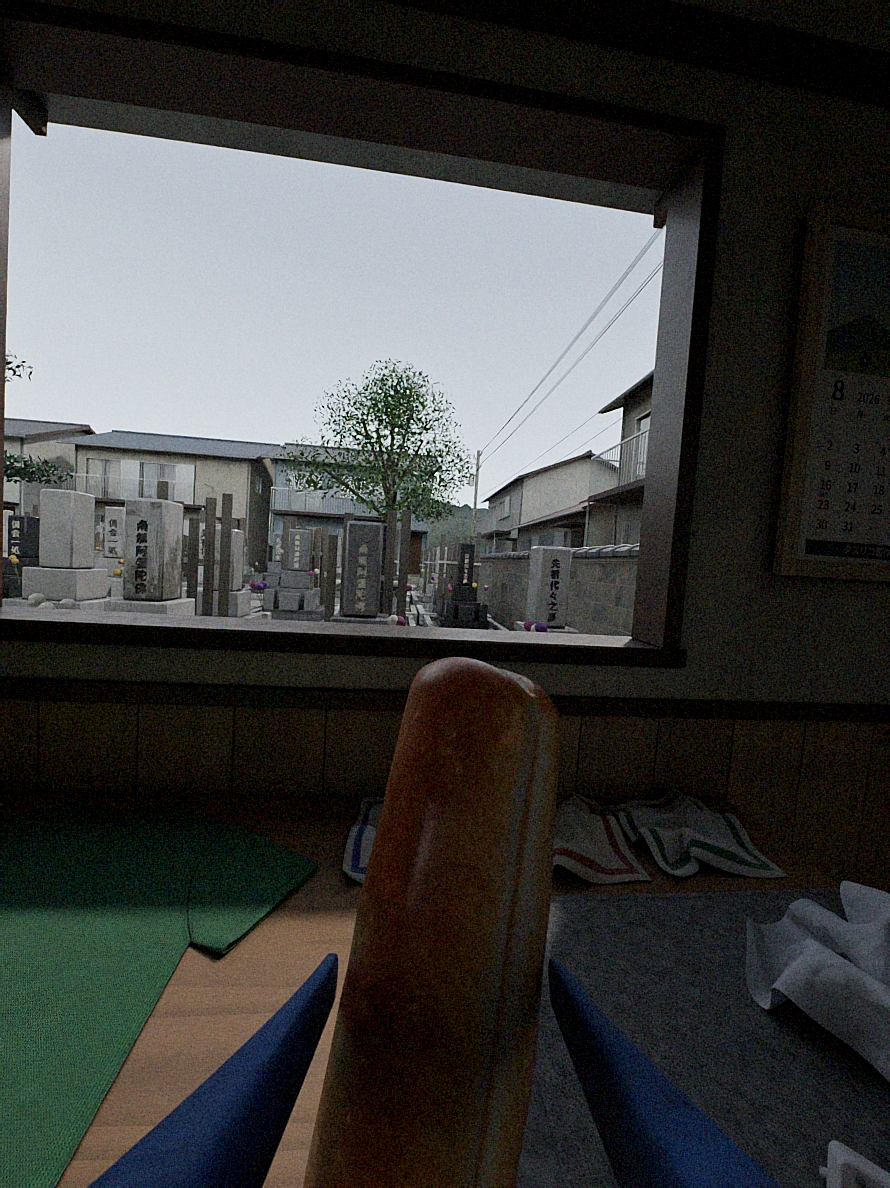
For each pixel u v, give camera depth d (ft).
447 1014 0.286
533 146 2.385
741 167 2.333
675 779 2.500
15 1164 0.834
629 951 1.423
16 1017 1.098
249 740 2.233
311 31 2.069
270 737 2.244
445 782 0.344
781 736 2.556
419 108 2.220
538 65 2.189
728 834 2.082
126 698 2.142
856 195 2.412
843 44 2.324
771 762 2.560
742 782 2.547
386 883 0.329
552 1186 0.859
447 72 2.146
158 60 2.060
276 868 1.699
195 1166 0.170
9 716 2.105
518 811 0.351
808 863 1.949
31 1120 0.902
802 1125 0.978
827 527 2.431
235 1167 0.188
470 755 0.351
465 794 0.337
